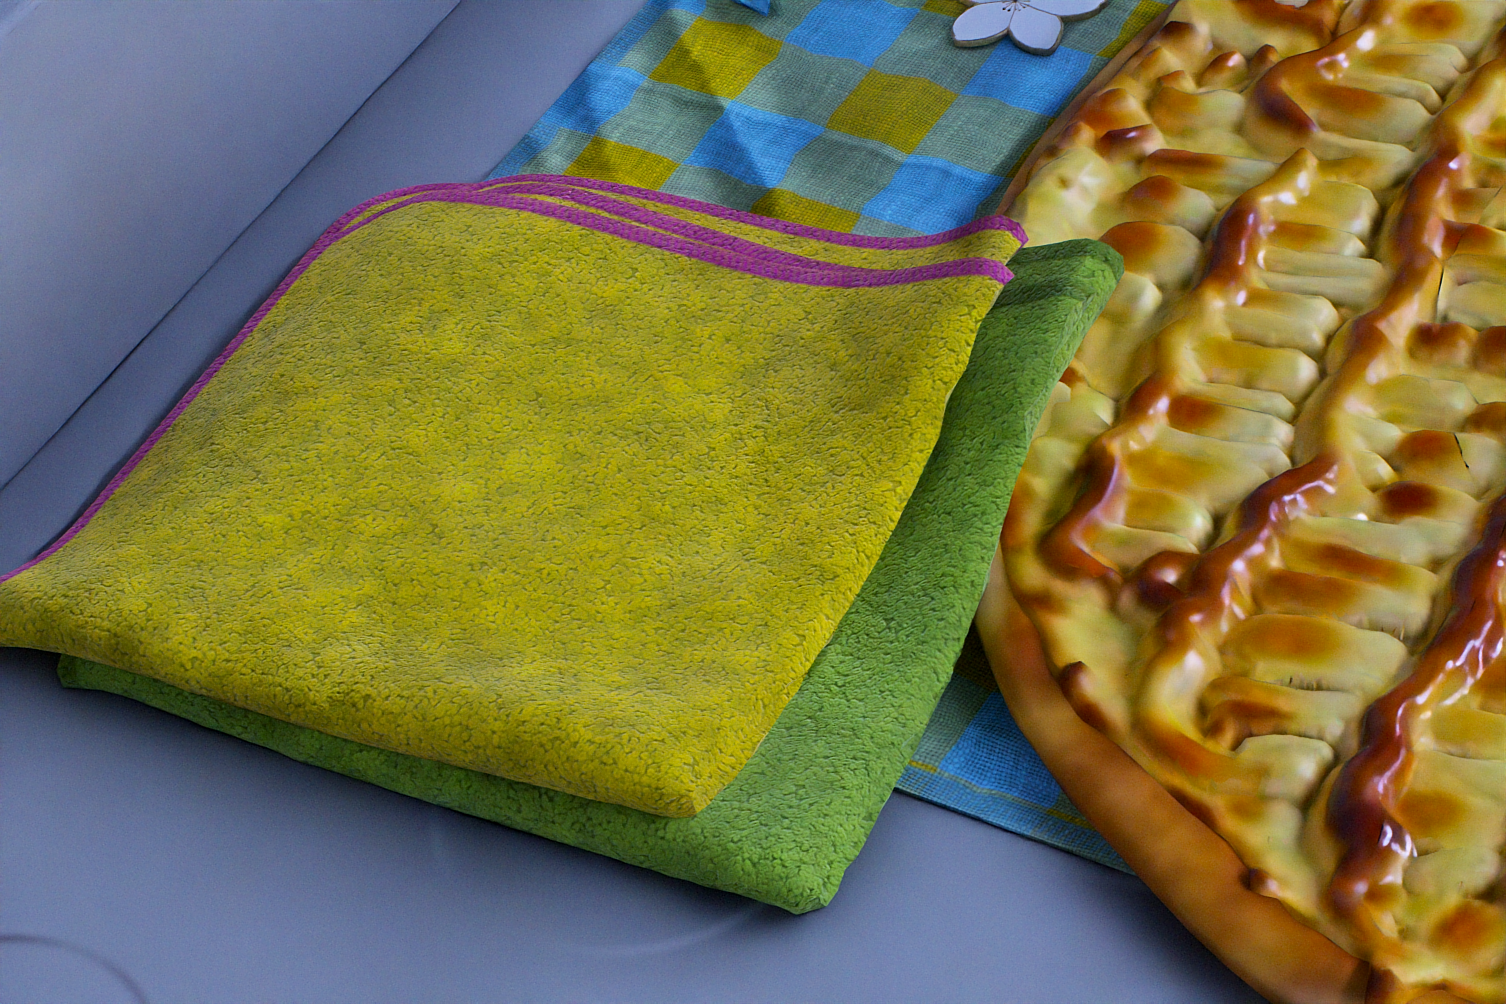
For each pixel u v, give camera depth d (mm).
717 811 550
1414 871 529
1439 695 548
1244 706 551
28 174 608
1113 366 609
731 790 554
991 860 556
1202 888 534
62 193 618
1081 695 558
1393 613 561
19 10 591
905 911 551
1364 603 562
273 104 664
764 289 617
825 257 628
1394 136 635
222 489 604
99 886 573
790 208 658
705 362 608
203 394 634
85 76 612
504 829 571
